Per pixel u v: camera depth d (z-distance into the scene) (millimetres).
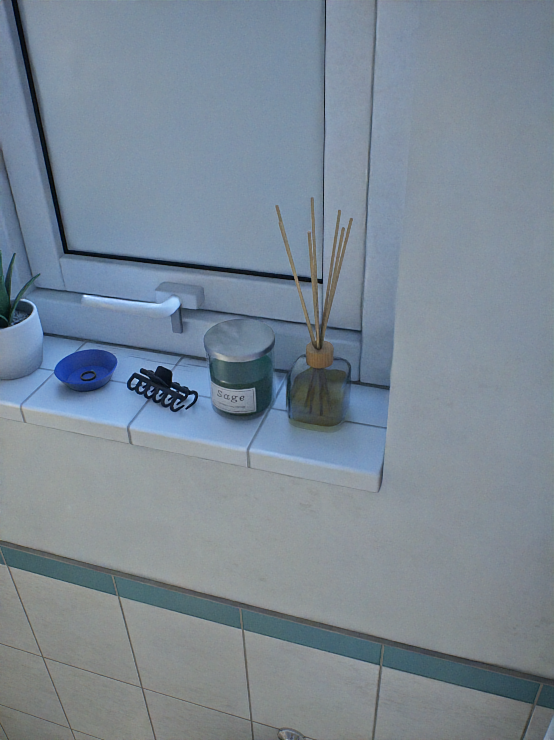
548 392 618
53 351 936
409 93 651
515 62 482
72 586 1040
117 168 844
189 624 997
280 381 863
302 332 850
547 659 815
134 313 846
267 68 722
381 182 708
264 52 714
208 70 742
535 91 488
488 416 652
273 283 845
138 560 961
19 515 992
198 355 911
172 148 807
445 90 506
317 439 766
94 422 807
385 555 801
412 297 608
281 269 851
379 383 847
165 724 1203
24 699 1335
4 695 1356
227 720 1124
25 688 1304
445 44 489
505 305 585
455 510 730
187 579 950
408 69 640
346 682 956
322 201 786
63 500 938
